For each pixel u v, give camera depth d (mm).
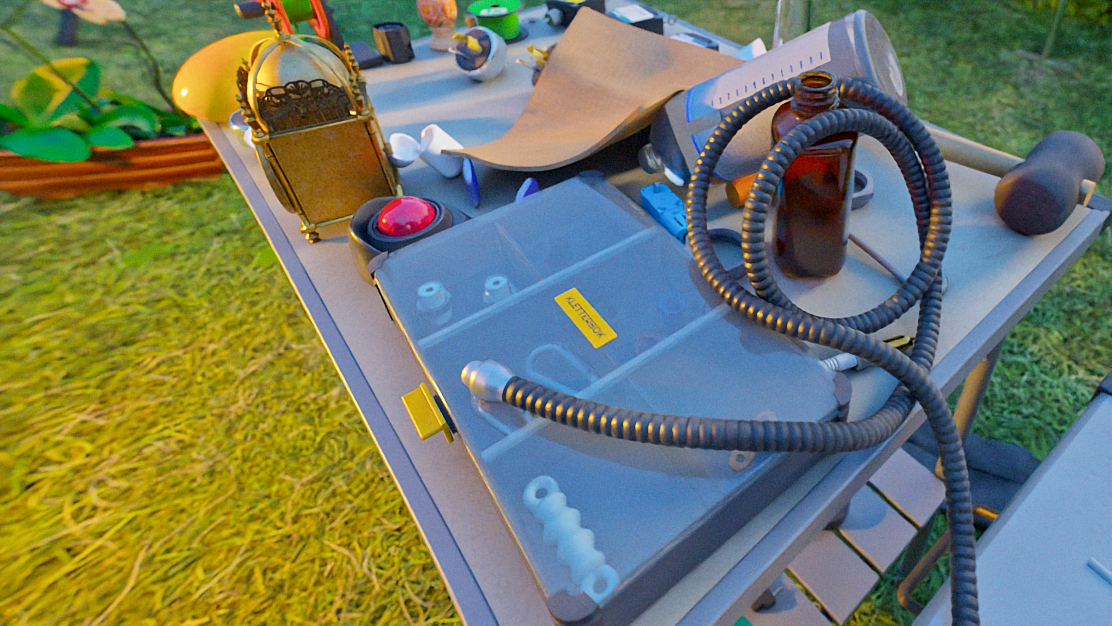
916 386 349
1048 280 464
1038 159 486
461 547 310
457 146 573
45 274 1547
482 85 717
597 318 367
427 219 459
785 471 314
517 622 284
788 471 317
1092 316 1379
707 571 300
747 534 314
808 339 346
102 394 1276
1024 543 375
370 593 961
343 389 1249
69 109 1735
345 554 966
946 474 358
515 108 672
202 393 1256
